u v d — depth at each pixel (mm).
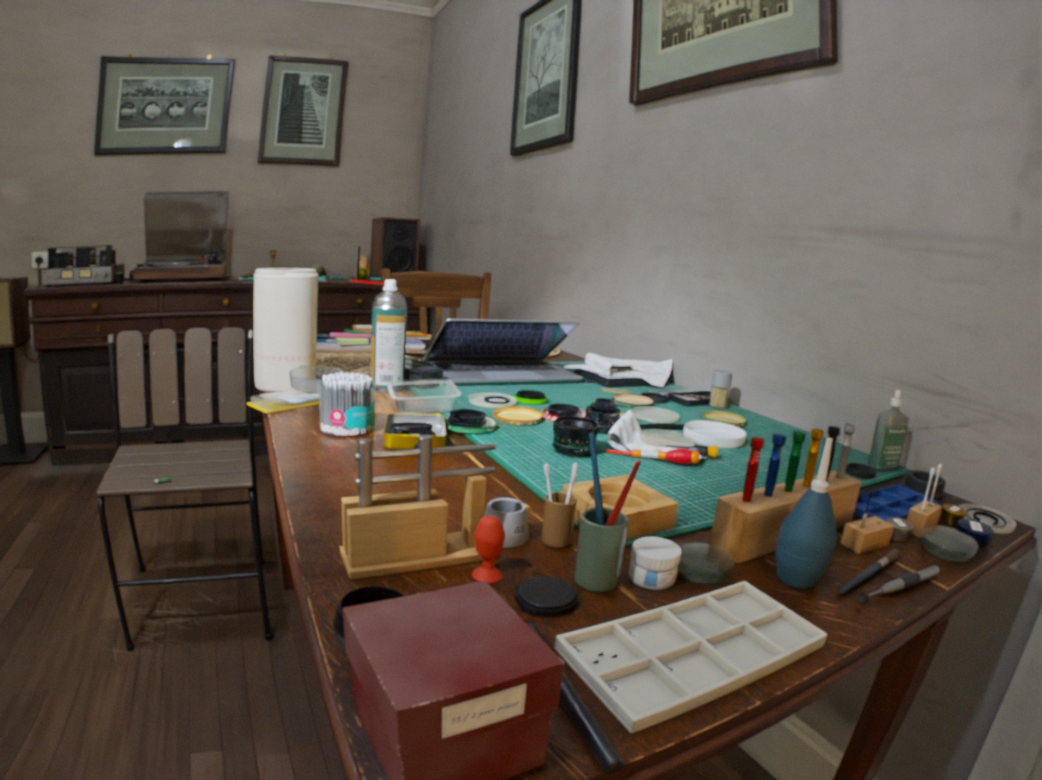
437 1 2947
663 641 415
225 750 1038
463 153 2610
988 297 710
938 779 751
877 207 880
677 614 451
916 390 841
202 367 1602
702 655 397
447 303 1963
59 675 1126
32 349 2489
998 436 705
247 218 2872
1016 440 678
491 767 276
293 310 1035
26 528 1750
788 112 1029
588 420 858
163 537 1890
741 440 913
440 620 307
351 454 774
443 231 2878
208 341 1606
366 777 274
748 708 342
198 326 2481
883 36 802
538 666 274
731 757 1133
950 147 733
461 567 514
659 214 1425
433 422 923
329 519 582
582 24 1665
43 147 2288
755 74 1073
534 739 286
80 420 2354
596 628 416
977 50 671
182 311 2432
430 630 297
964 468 759
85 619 1352
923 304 819
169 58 2438
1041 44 608
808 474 595
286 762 1043
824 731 975
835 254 975
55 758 917
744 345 1201
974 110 688
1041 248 629
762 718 348
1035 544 611
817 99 959
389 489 672
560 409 1050
